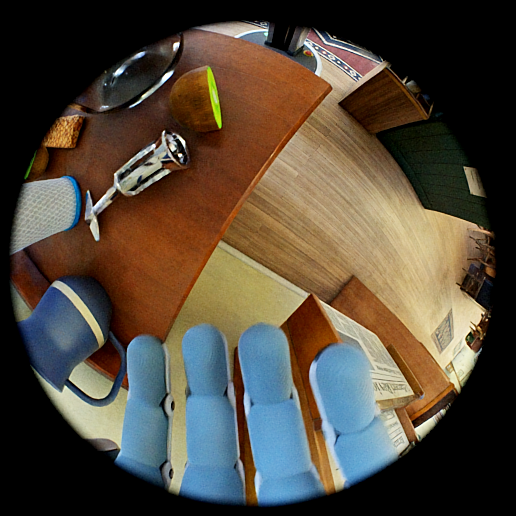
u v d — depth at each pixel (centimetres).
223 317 53.0
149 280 17.5
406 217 100.6
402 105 35.9
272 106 11.0
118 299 18.5
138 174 10.1
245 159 13.1
